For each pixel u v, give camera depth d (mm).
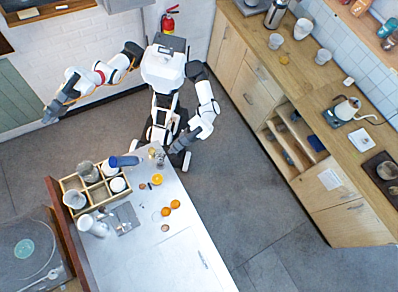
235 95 2751
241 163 2678
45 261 1367
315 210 2325
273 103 2220
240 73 2485
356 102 1773
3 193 2289
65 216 1313
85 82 1114
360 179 1742
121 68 1441
